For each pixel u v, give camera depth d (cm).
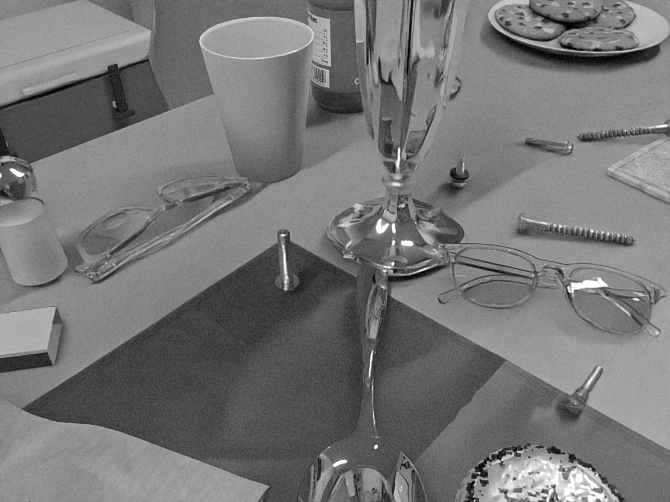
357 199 50.8
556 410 34.7
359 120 61.1
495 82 67.1
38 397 36.2
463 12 36.6
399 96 37.8
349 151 56.7
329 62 58.7
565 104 63.0
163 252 46.1
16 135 157.8
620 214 48.7
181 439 33.7
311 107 63.4
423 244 44.0
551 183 52.1
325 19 56.4
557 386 36.1
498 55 72.6
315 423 34.4
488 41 75.9
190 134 59.6
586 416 34.4
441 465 32.2
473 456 32.7
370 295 40.2
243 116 48.6
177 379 36.9
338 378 36.7
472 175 53.3
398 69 36.8
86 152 57.3
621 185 51.7
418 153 41.0
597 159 54.9
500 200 50.4
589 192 51.0
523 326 39.8
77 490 29.2
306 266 44.5
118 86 168.6
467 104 63.3
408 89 37.5
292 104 48.7
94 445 32.3
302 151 53.8
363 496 29.7
